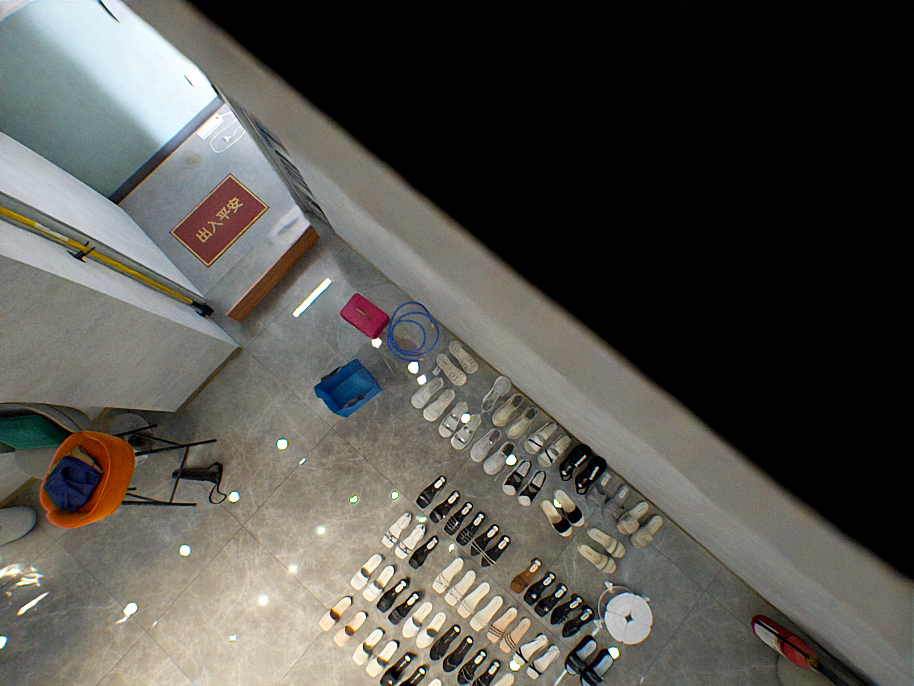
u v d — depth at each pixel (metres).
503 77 0.335
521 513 3.022
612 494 3.038
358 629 2.910
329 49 0.489
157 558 2.994
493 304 0.420
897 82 0.191
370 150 0.343
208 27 0.370
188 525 3.028
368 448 3.103
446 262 0.420
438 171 0.470
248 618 2.927
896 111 0.197
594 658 2.868
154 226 3.396
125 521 3.036
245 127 2.437
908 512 0.410
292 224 3.390
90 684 2.886
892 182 0.215
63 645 2.923
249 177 3.457
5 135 2.615
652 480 2.455
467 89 0.376
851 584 0.351
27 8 2.493
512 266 0.326
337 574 2.968
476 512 3.025
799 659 2.610
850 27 0.187
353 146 0.352
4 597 2.977
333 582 2.960
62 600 2.963
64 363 2.040
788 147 0.229
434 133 0.473
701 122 0.251
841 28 0.188
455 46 0.345
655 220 0.341
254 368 3.206
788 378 0.379
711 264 0.336
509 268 0.326
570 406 2.423
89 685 2.885
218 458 3.102
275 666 2.877
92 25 2.654
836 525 0.294
